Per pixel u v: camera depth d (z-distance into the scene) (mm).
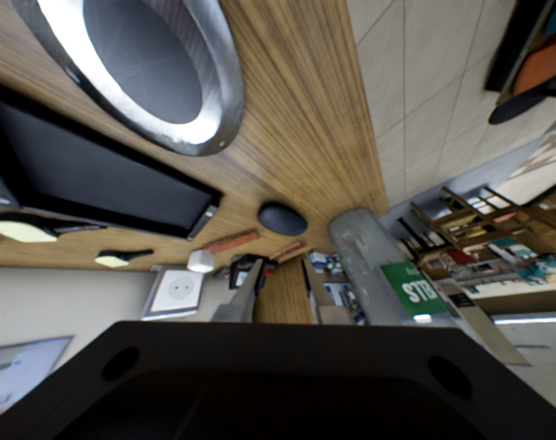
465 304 3242
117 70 67
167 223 171
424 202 1996
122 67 66
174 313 275
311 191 181
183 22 59
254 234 235
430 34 624
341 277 1370
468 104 917
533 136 1257
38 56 66
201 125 91
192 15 58
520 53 665
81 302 245
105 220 134
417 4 550
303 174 154
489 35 658
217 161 125
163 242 228
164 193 132
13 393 176
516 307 4914
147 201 137
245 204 181
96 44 60
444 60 708
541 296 4675
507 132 1169
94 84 69
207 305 387
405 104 854
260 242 292
